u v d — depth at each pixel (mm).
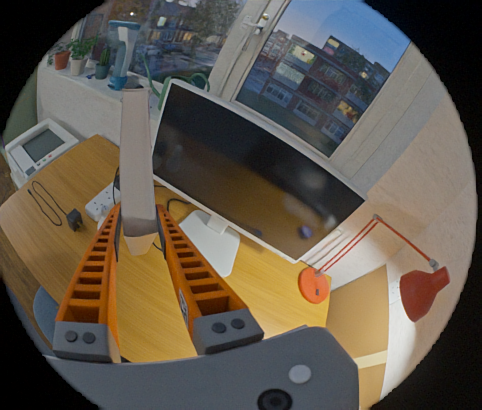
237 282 654
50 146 728
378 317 552
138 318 464
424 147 419
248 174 513
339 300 802
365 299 670
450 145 364
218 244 701
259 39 565
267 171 490
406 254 597
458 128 319
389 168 510
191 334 68
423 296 285
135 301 490
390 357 388
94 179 661
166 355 429
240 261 709
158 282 553
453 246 381
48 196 531
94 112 763
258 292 658
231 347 57
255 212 575
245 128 445
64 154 657
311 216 520
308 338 52
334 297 844
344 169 735
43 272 396
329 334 56
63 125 894
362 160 685
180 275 83
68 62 773
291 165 460
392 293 556
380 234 647
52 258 435
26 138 649
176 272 85
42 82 745
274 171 484
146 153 148
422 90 415
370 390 347
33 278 829
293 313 651
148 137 152
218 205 607
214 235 717
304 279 737
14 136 740
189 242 111
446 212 465
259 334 60
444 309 307
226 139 477
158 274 568
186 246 110
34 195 500
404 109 503
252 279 682
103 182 672
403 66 420
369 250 705
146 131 153
